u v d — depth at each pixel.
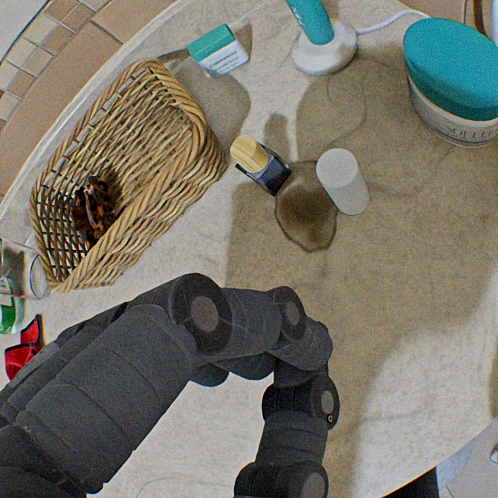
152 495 0.298
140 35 0.332
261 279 0.296
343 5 0.314
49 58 0.285
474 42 0.182
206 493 0.276
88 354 0.054
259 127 0.325
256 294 0.092
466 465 0.775
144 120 0.370
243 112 0.336
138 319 0.063
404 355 0.238
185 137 0.350
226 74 0.355
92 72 0.342
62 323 0.392
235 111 0.340
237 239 0.312
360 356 0.251
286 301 0.099
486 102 0.177
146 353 0.058
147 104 0.360
